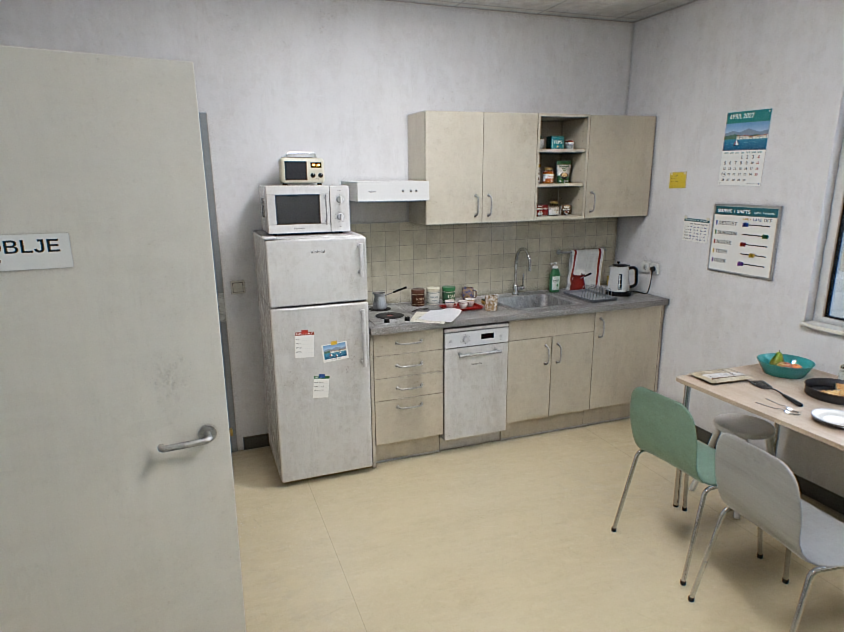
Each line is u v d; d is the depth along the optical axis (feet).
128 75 4.907
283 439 11.303
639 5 12.796
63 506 5.404
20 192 4.767
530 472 12.115
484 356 12.613
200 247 5.421
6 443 5.104
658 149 13.874
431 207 12.347
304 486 11.644
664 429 8.962
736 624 8.116
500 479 11.846
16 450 5.147
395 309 13.004
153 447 5.627
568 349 13.398
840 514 10.680
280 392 11.073
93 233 5.038
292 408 11.227
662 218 13.946
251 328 12.678
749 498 7.492
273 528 10.290
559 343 13.273
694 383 10.042
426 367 12.225
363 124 12.550
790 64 10.812
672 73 13.305
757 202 11.635
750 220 11.751
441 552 9.599
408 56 12.567
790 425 8.448
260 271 11.538
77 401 5.264
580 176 13.620
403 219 13.329
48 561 5.453
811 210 10.675
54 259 4.950
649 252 14.437
